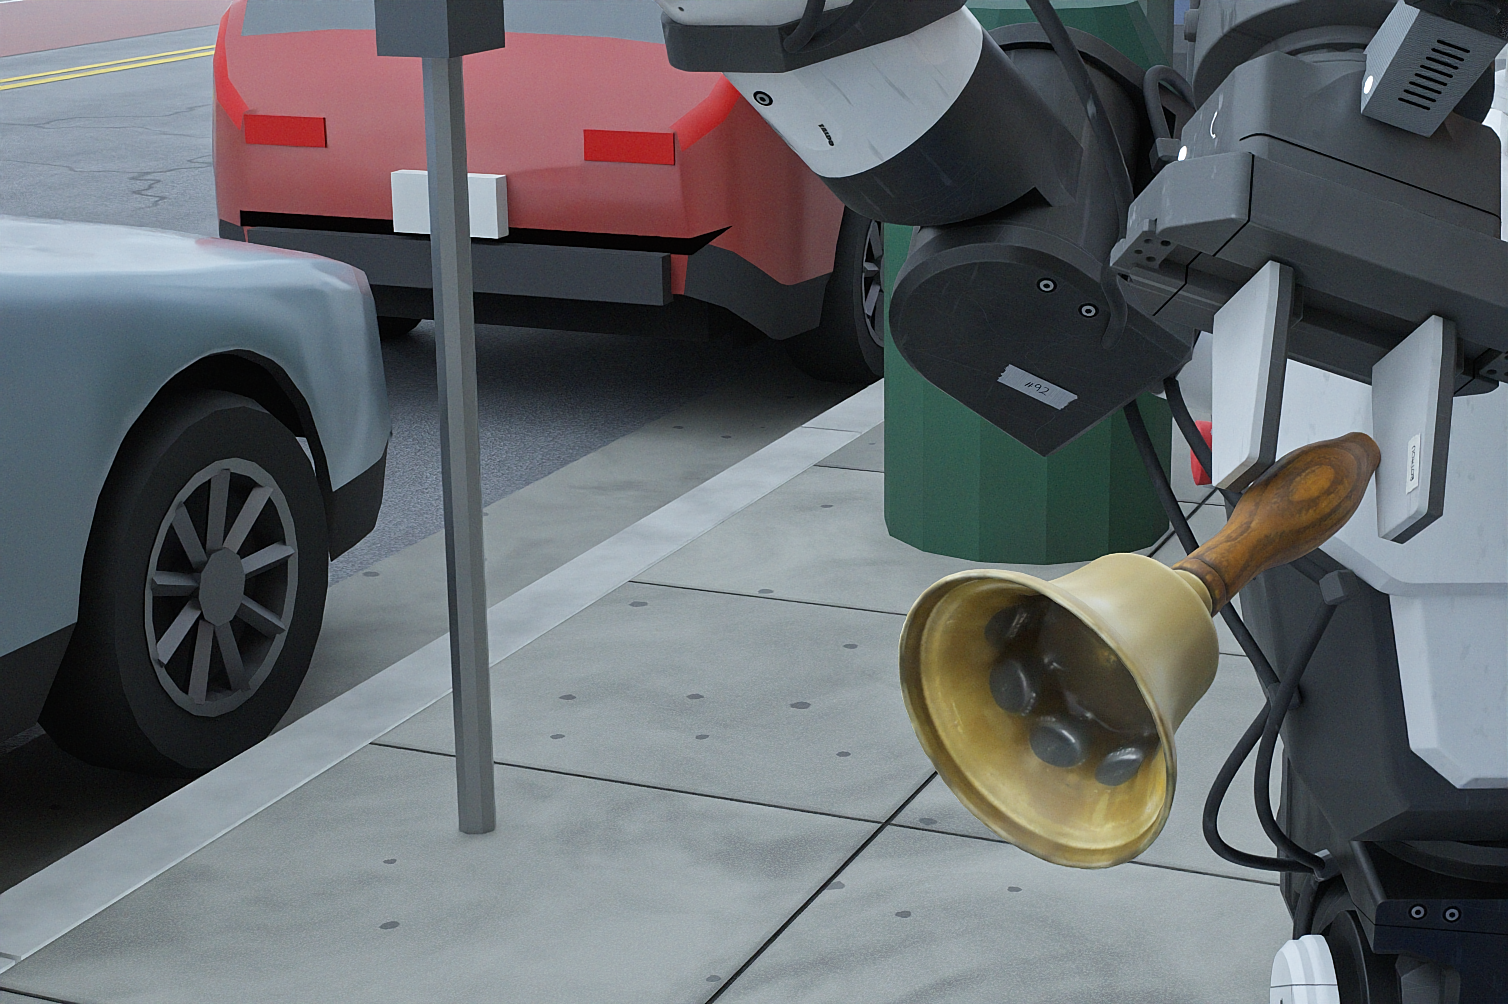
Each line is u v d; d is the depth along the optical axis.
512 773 3.938
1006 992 3.203
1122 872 3.550
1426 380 0.710
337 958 3.323
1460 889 1.124
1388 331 0.741
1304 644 1.043
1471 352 0.744
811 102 0.998
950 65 1.003
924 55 0.996
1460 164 0.733
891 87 0.994
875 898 3.478
